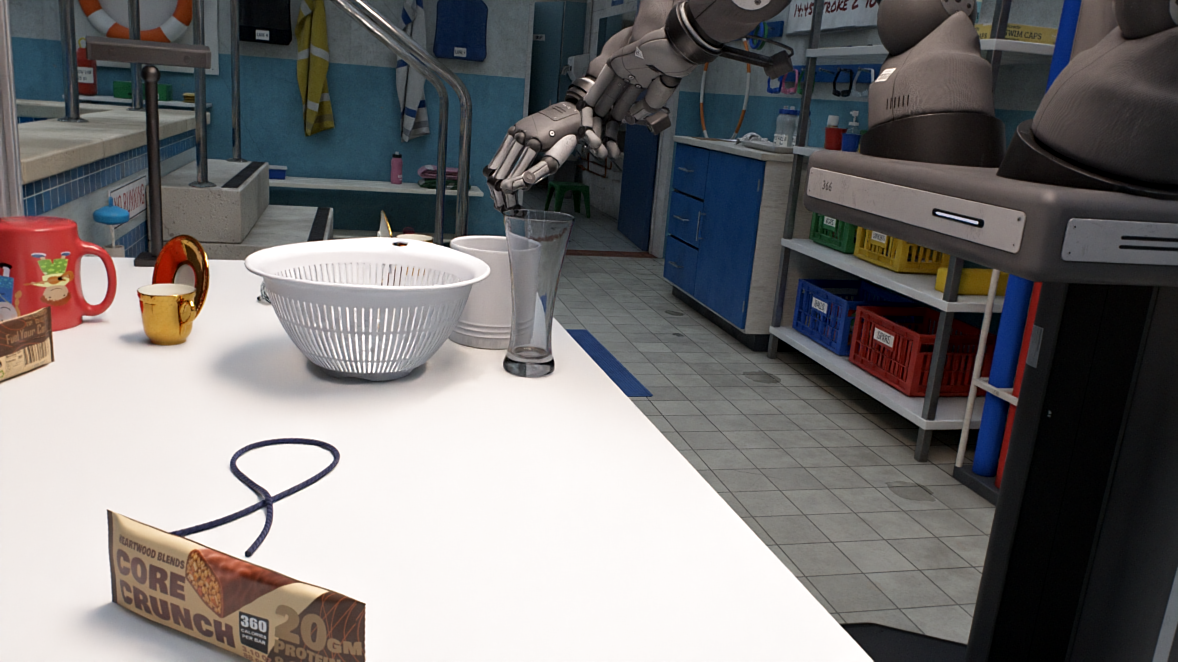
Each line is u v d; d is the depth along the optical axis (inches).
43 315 36.29
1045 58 106.20
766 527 91.31
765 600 23.63
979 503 101.11
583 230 277.14
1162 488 38.69
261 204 131.67
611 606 22.79
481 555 24.76
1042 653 44.72
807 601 23.74
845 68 158.12
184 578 19.54
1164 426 38.33
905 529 93.30
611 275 211.85
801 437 117.09
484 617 21.89
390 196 219.34
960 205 33.46
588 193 304.04
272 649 18.80
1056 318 44.31
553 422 35.06
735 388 135.09
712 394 131.48
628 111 40.42
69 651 19.46
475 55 212.93
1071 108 30.99
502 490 28.83
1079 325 42.83
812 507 96.73
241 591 18.89
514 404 36.71
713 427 118.18
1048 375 44.66
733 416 122.93
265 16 202.95
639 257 238.43
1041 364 45.23
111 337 41.26
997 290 112.44
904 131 41.04
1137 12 29.28
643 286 202.41
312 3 200.04
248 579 18.81
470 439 32.75
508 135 42.63
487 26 214.37
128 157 98.49
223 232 109.19
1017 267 30.56
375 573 23.45
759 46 188.98
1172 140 29.60
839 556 86.54
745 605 23.32
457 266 41.76
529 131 41.87
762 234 150.77
